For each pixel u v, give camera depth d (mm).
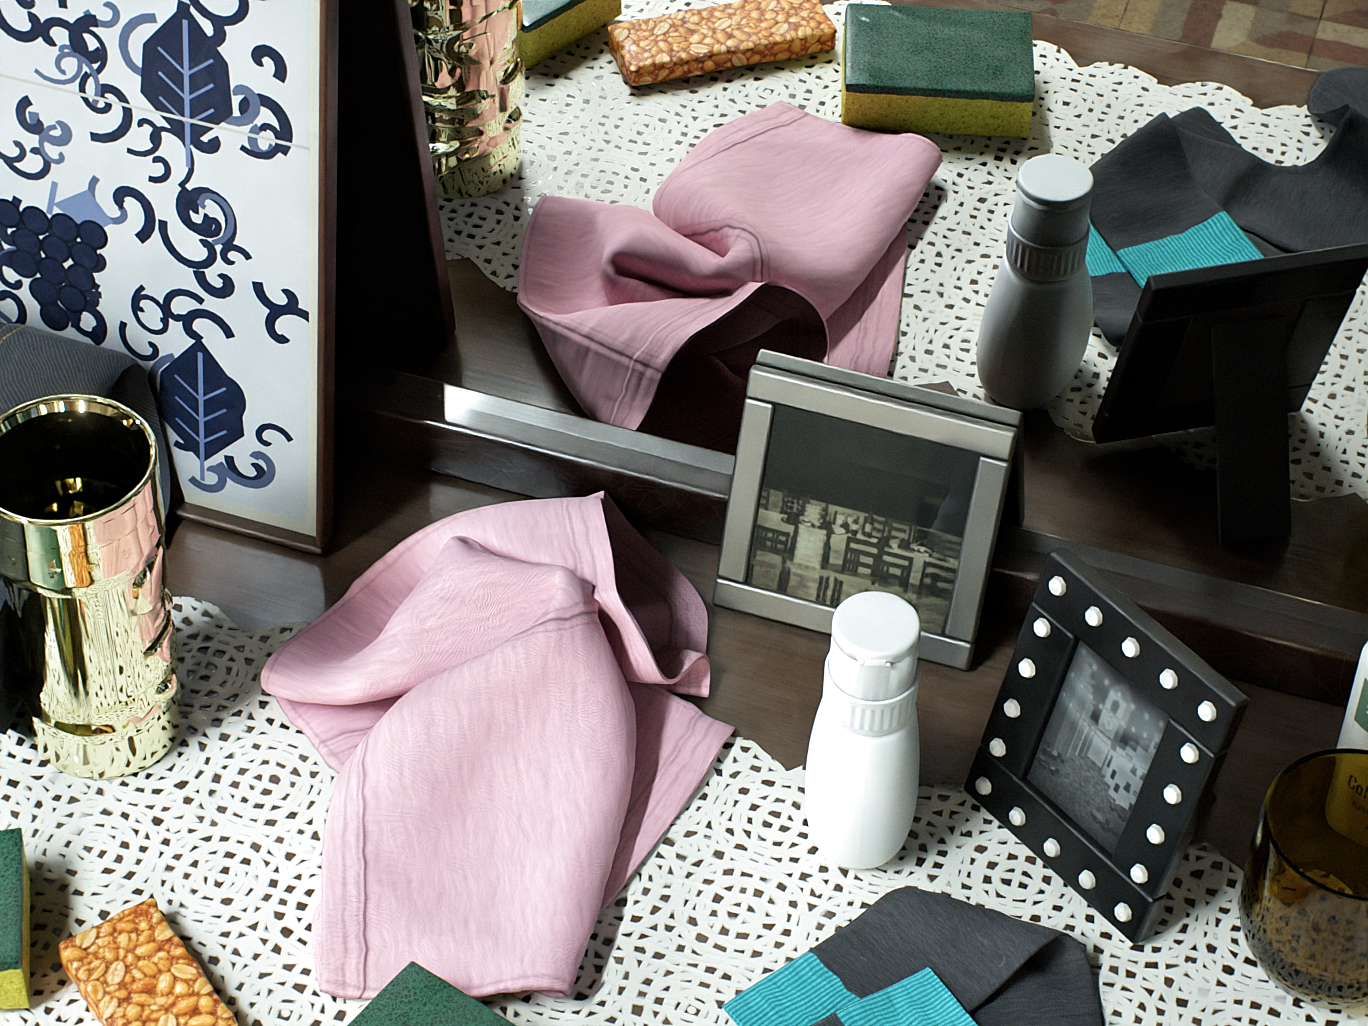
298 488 1396
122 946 1231
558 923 1236
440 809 1277
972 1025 1222
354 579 1397
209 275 1346
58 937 1251
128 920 1240
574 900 1245
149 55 1292
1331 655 1335
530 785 1287
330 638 1356
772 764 1325
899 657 1208
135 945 1232
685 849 1291
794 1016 1230
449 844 1271
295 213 1313
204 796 1305
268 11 1261
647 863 1285
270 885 1274
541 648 1294
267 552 1408
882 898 1264
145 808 1299
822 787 1255
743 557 1374
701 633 1373
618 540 1414
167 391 1390
